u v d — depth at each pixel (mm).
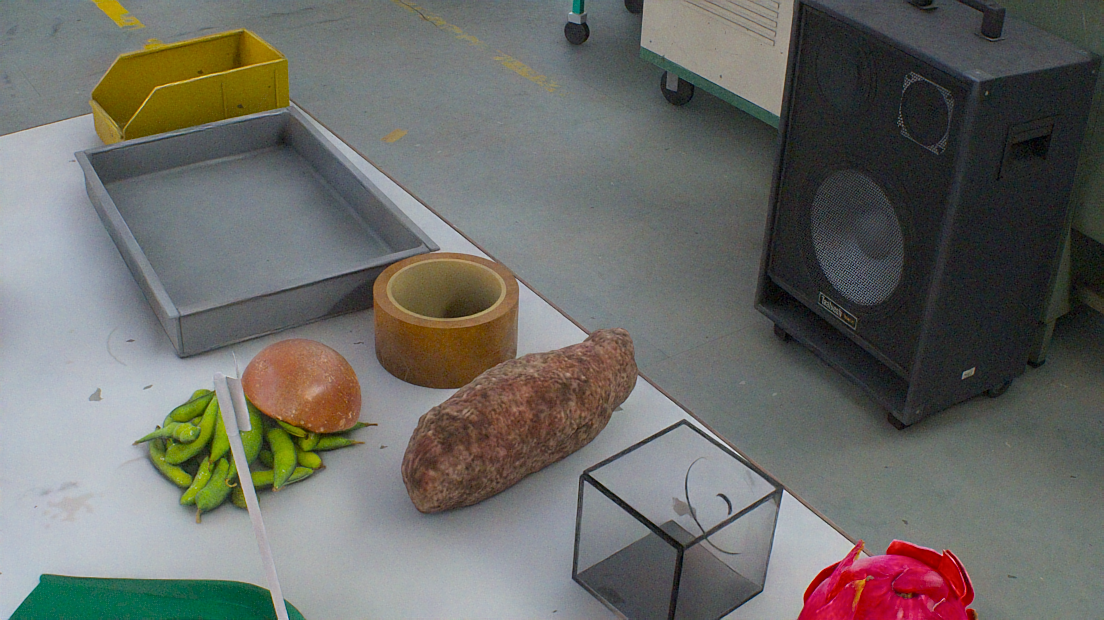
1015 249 2008
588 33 3586
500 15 3794
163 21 3683
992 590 1808
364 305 951
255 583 705
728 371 2266
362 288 942
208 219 1052
